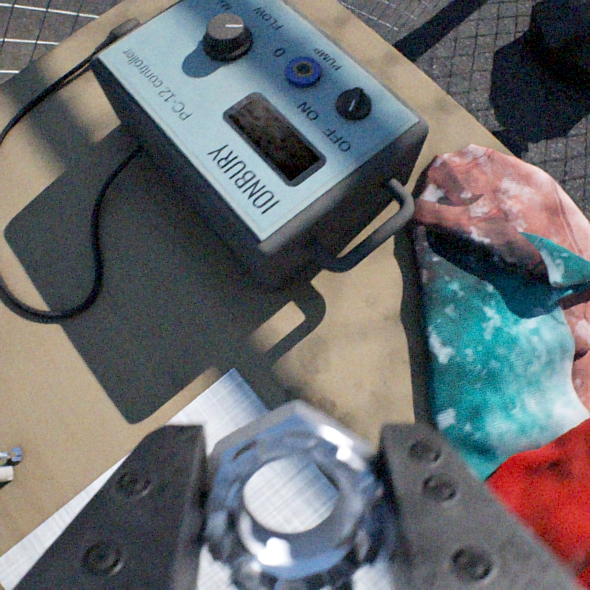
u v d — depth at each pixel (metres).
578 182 1.283
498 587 0.086
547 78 1.381
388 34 1.430
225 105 0.362
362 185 0.353
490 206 0.438
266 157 0.349
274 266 0.360
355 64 0.371
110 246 0.443
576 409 0.380
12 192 0.462
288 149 0.350
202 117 0.360
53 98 0.492
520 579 0.087
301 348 0.415
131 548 0.094
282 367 0.411
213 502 0.113
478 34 1.428
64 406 0.405
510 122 1.338
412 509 0.104
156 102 0.365
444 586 0.087
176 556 0.093
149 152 0.431
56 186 0.462
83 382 0.410
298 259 0.390
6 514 0.380
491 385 0.385
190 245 0.442
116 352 0.417
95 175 0.464
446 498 0.106
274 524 0.375
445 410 0.384
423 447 0.121
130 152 0.438
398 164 0.373
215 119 0.359
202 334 0.420
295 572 0.122
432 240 0.429
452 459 0.118
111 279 0.435
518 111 1.348
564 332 0.392
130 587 0.086
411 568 0.094
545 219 0.439
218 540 0.112
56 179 0.464
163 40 0.382
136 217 0.451
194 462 0.117
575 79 1.332
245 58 0.374
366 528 0.121
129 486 0.109
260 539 0.131
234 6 0.390
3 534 0.375
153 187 0.459
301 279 0.431
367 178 0.351
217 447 0.132
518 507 0.353
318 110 0.359
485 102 1.357
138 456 0.118
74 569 0.089
